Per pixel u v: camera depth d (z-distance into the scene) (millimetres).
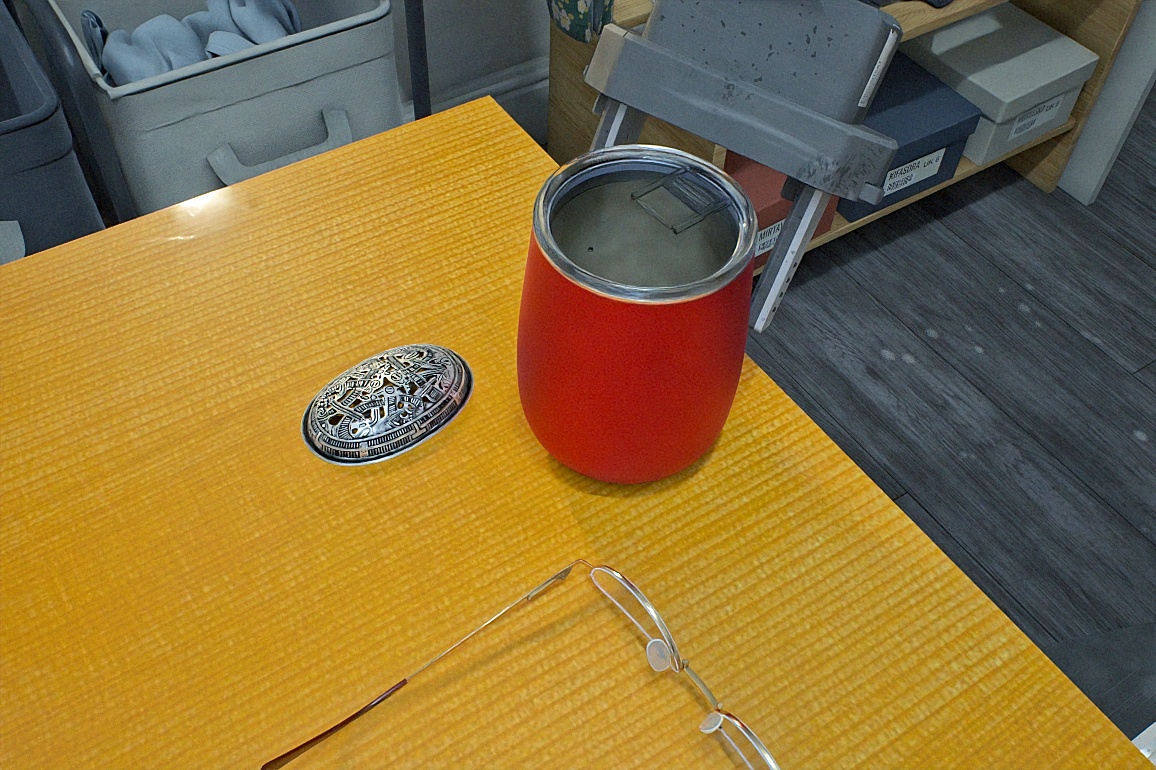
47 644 401
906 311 1520
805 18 391
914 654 411
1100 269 1589
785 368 1445
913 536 445
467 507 446
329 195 565
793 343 1474
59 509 438
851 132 392
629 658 406
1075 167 1666
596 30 943
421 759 379
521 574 427
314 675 397
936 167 1451
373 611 415
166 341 497
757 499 454
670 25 407
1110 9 1481
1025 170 1709
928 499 1318
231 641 405
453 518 442
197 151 943
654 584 426
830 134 394
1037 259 1597
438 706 392
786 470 464
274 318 509
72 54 818
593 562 432
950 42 1512
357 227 550
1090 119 1610
